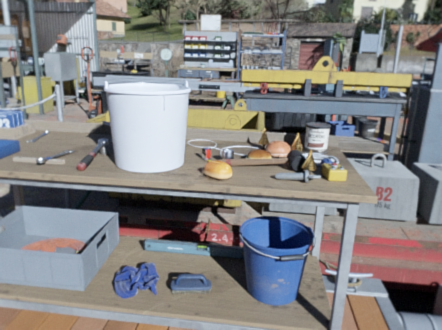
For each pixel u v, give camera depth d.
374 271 2.496
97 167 1.364
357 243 2.558
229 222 2.802
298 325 1.398
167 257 1.825
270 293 1.481
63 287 1.561
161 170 1.331
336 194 1.173
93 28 9.094
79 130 1.911
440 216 2.684
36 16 9.175
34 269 1.552
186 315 1.433
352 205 1.218
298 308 1.491
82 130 1.909
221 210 2.951
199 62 8.876
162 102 1.248
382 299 1.974
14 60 4.459
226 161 1.406
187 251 1.854
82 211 1.917
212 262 1.792
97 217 1.918
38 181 1.341
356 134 6.072
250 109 3.968
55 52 9.319
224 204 2.831
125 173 1.306
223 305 1.494
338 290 1.311
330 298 1.971
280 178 1.275
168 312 1.446
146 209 2.991
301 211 2.812
